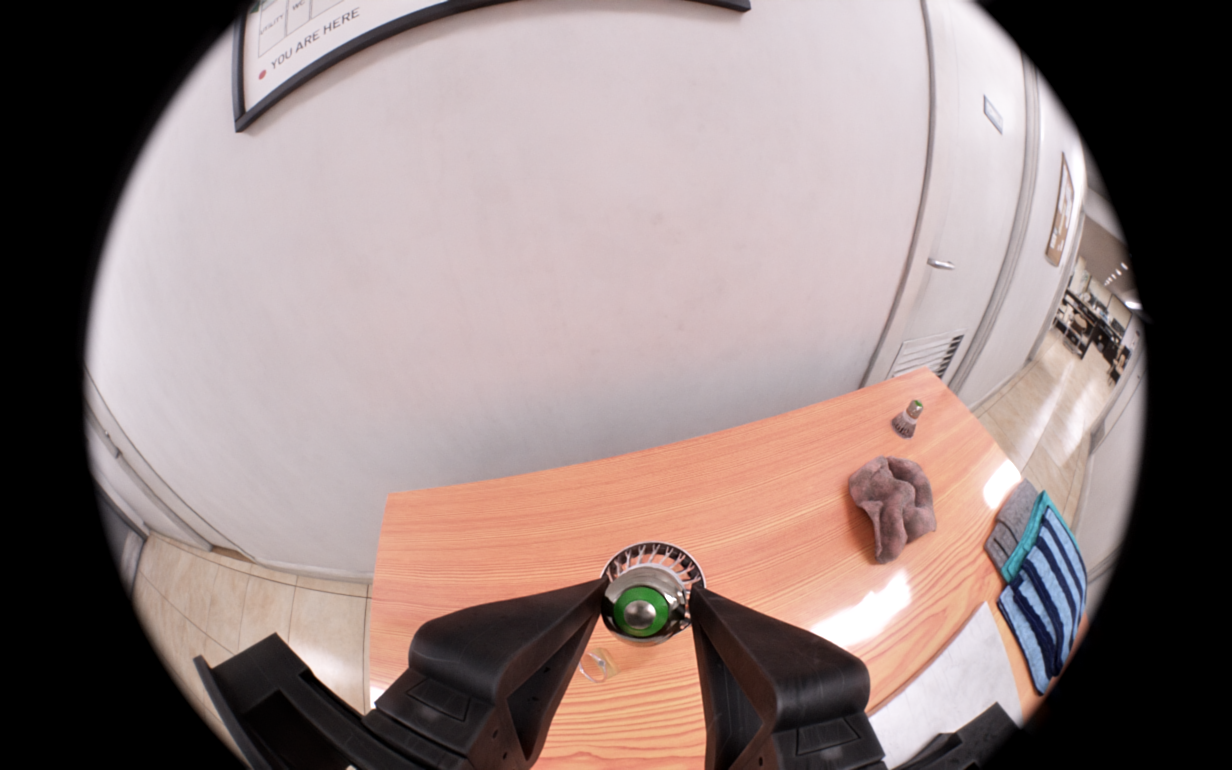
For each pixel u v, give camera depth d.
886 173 0.299
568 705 0.192
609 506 0.359
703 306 0.415
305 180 0.187
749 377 0.524
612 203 0.307
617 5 0.153
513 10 0.140
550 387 0.454
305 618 0.699
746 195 0.319
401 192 0.243
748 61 0.203
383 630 0.230
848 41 0.160
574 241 0.328
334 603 0.798
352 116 0.166
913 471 0.291
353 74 0.133
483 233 0.299
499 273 0.333
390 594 0.266
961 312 0.640
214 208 0.131
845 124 0.252
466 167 0.247
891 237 0.377
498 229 0.300
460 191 0.262
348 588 0.866
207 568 0.625
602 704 0.193
